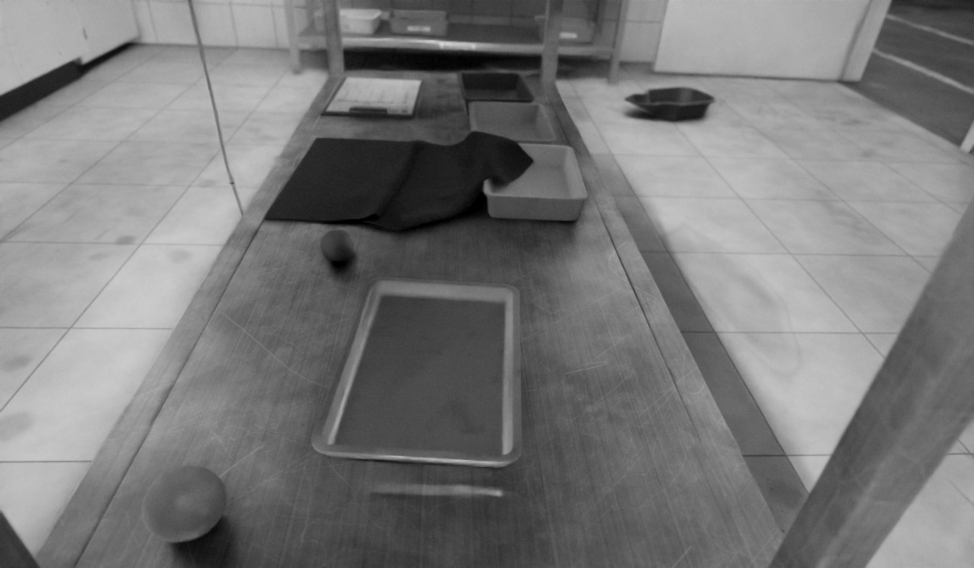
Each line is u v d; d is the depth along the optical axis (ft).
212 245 4.793
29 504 2.809
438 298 2.741
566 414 2.209
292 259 2.987
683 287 4.630
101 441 3.133
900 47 12.731
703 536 1.820
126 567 1.649
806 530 1.505
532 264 3.062
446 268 2.990
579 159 4.260
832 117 8.416
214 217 5.173
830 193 6.245
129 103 7.460
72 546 1.691
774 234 5.429
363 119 4.723
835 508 1.395
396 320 2.595
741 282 4.732
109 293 4.198
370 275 2.904
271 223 3.277
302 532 1.763
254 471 1.932
